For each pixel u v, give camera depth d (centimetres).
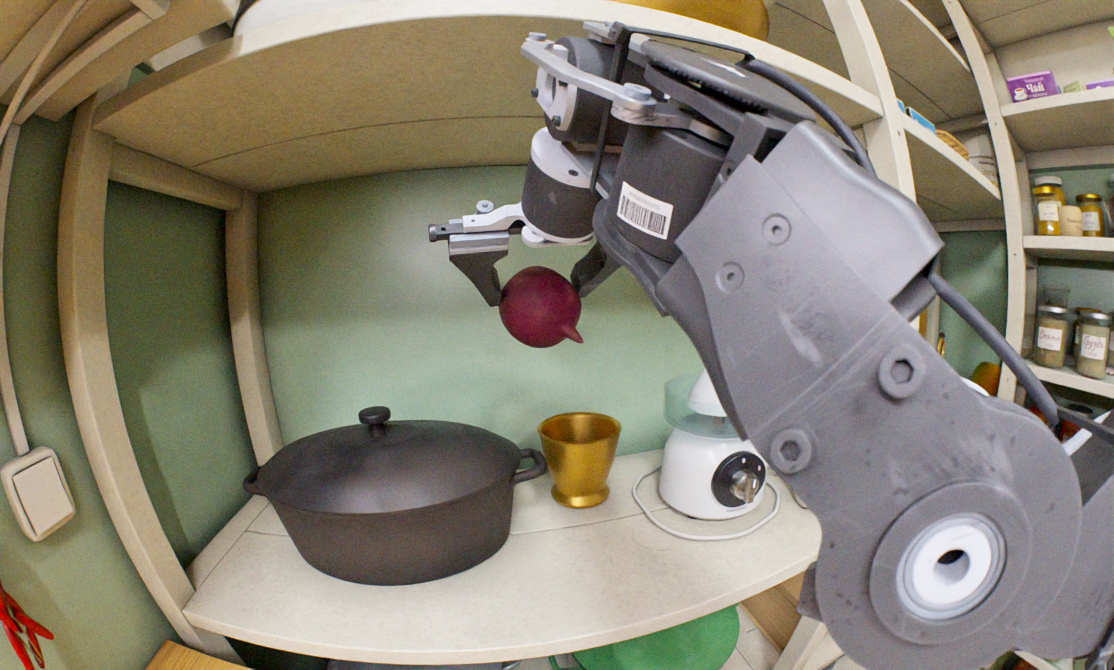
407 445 34.9
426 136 37.9
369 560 29.0
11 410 7.5
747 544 33.4
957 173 30.5
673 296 9.1
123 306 23.7
